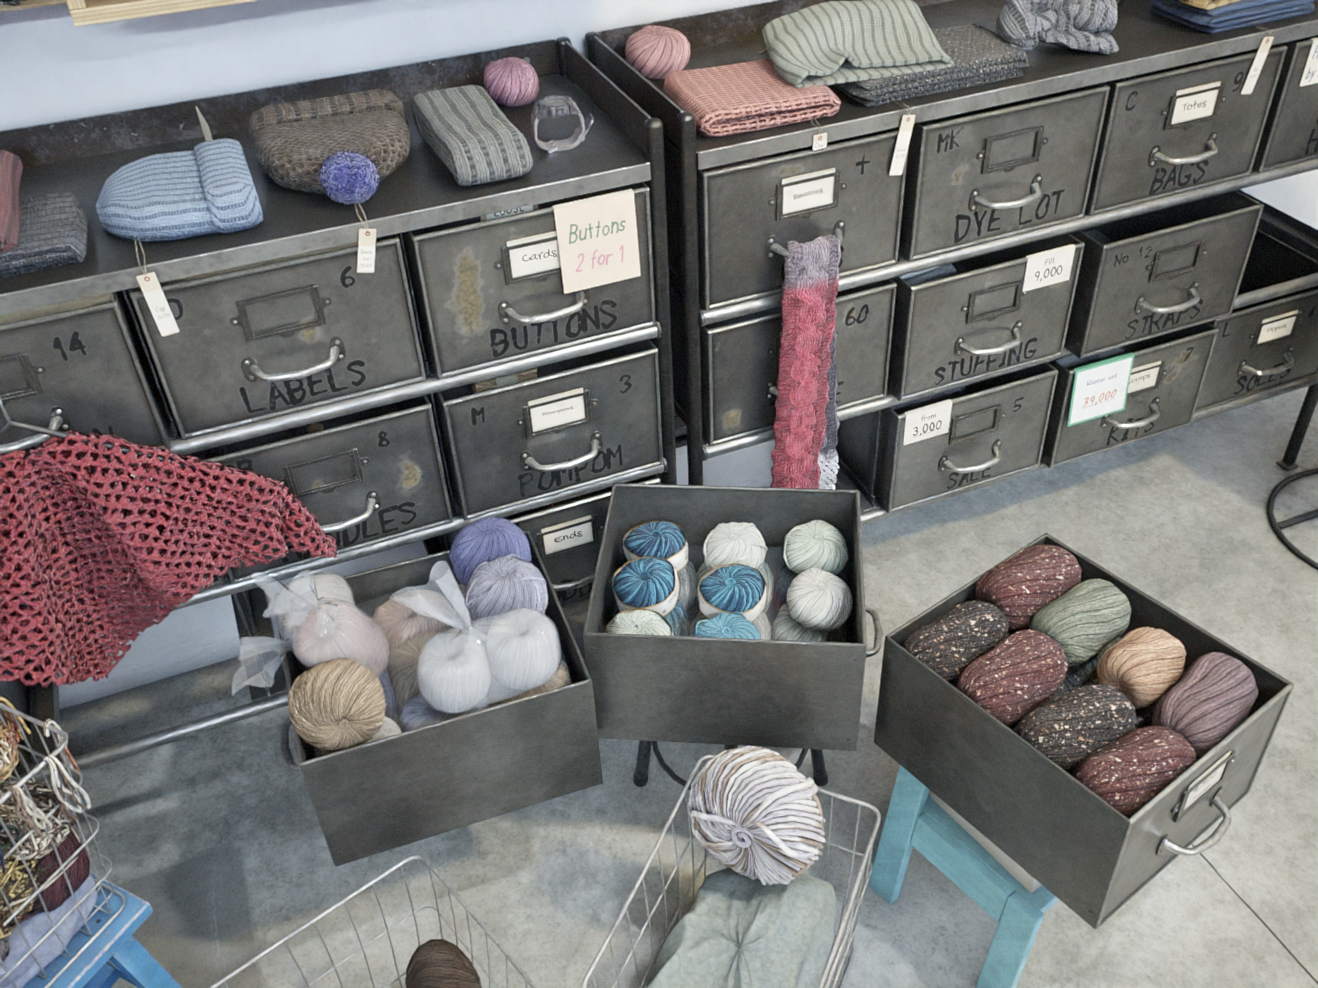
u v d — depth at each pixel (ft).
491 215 5.754
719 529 6.153
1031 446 7.537
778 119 5.658
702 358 6.289
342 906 6.359
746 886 5.745
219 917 6.340
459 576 5.854
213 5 4.702
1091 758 4.795
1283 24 6.477
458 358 5.618
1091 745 4.897
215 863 6.598
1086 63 6.170
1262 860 6.371
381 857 6.582
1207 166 6.801
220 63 5.748
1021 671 5.109
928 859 5.905
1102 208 6.676
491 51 6.166
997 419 7.246
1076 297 6.976
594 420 6.107
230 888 6.472
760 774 5.297
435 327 5.477
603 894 6.350
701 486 6.250
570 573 6.707
